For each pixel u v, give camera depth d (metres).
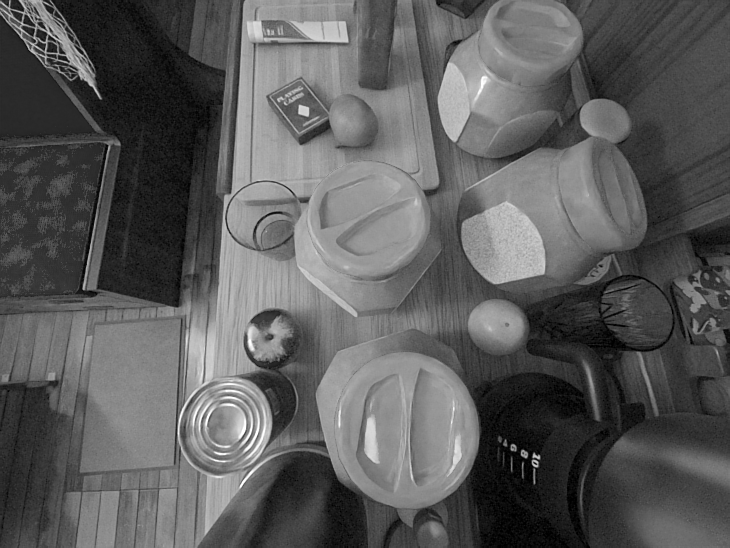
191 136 1.481
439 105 0.457
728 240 0.424
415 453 0.237
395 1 0.359
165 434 1.181
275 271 0.431
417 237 0.269
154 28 1.178
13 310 1.183
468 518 0.360
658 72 0.393
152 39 1.201
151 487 1.145
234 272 0.430
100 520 1.115
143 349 1.258
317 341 0.409
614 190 0.286
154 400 1.211
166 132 1.278
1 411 1.201
